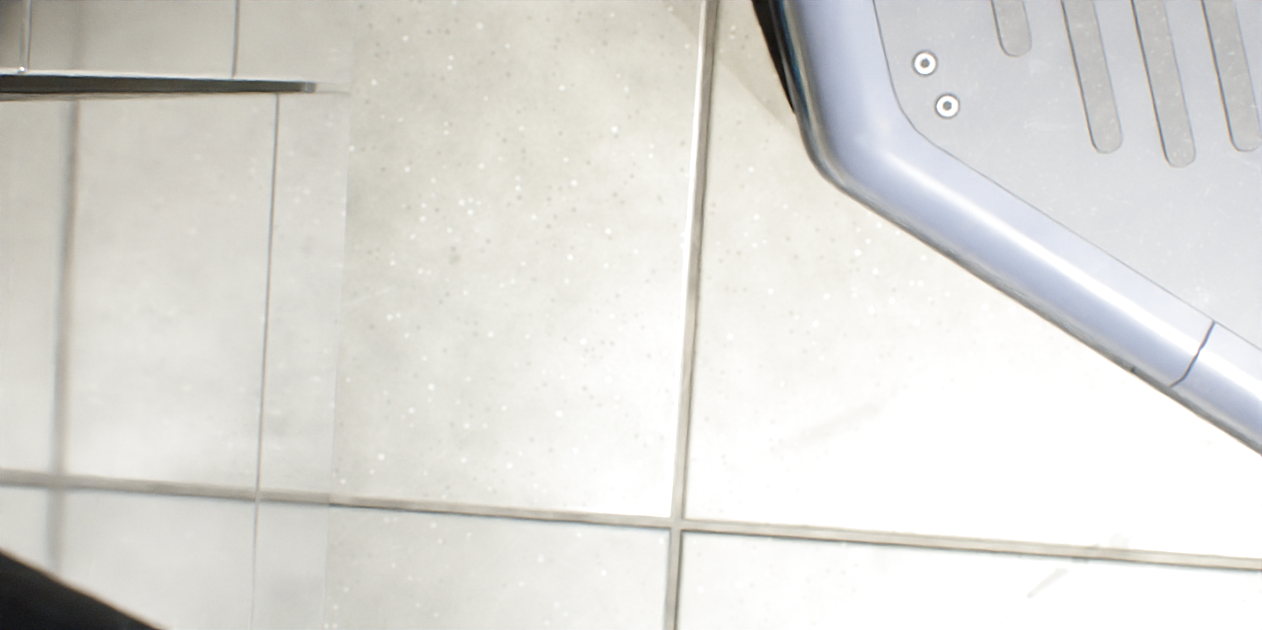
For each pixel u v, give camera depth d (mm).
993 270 812
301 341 862
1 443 501
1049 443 1053
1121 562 1058
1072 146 793
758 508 1058
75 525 566
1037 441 1053
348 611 1066
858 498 1057
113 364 591
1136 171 793
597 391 1055
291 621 882
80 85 615
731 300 1050
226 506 745
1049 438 1053
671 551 1063
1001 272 810
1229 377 802
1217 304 797
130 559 623
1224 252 795
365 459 1060
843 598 1061
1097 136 791
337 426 1059
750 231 1047
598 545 1061
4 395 501
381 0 1041
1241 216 794
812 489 1057
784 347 1051
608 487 1059
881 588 1061
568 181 1047
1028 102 792
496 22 1041
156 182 623
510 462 1059
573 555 1062
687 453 1057
